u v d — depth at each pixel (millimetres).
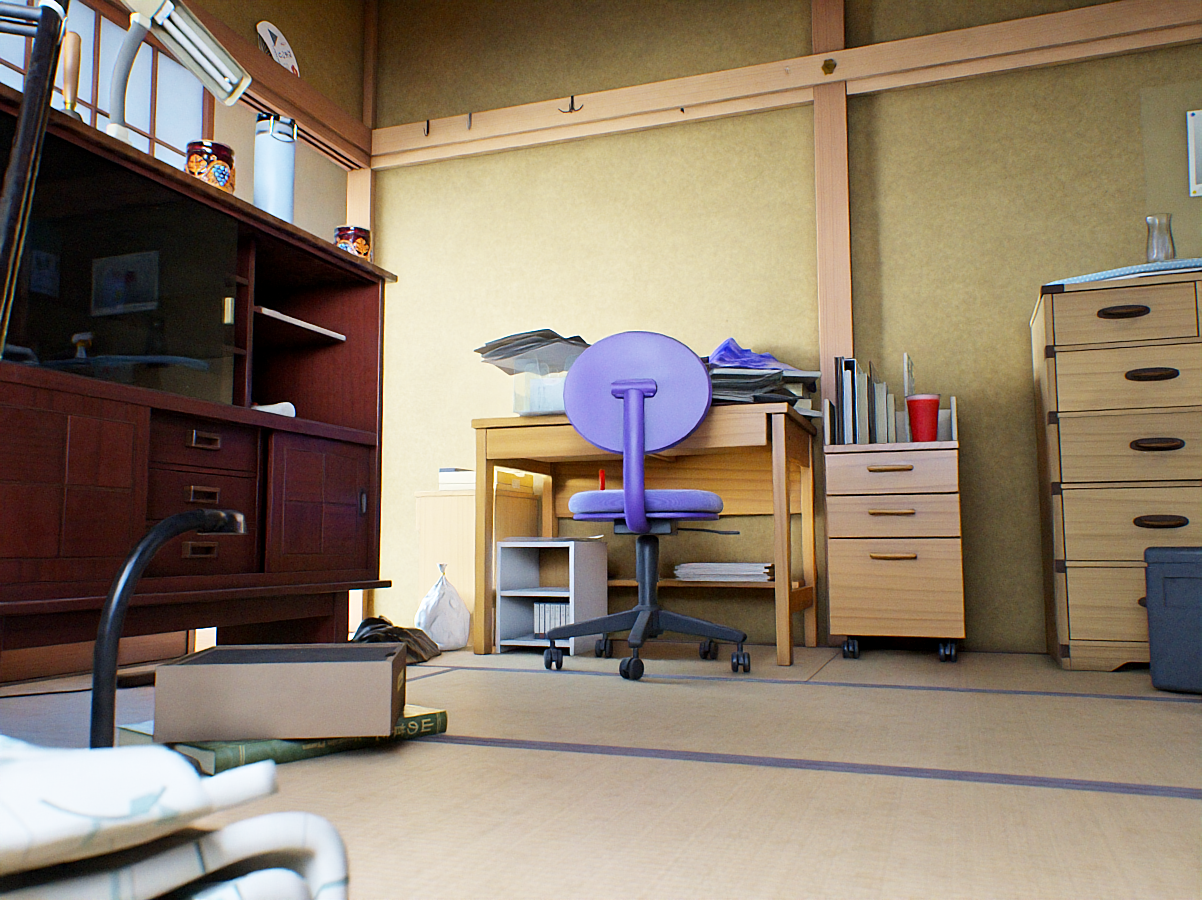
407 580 3706
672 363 2451
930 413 2758
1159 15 2956
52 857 556
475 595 2931
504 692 2146
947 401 3110
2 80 2430
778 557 2638
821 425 3236
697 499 2466
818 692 2135
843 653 2768
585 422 2479
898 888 912
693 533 3348
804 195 3326
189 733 1430
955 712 1876
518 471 3494
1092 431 2544
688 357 2451
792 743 1580
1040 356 2768
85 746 1588
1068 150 3058
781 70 3336
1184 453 2470
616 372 2469
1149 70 3002
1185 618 2114
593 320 3546
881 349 3193
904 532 2714
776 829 1101
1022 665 2624
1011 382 3051
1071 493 2558
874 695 2091
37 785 533
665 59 3544
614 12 3630
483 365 3681
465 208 3769
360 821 1140
